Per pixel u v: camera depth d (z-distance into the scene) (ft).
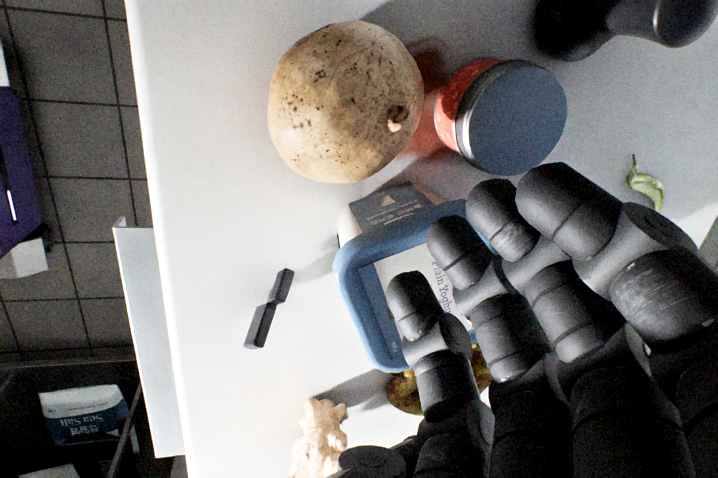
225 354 1.314
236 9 0.882
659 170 1.339
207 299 1.205
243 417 1.463
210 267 1.159
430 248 0.644
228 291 1.208
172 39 0.882
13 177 2.952
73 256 3.886
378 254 0.873
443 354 0.617
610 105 1.187
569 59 1.055
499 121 0.926
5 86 2.964
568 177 0.387
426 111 1.076
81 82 3.240
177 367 1.304
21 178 3.054
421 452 0.550
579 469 0.344
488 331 0.567
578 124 1.194
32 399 3.946
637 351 0.397
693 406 0.268
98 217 3.766
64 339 4.278
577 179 0.386
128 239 1.123
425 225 0.855
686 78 1.198
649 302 0.326
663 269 0.326
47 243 3.507
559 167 0.397
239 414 1.452
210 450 1.507
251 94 0.969
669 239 0.345
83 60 3.175
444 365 0.609
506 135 0.946
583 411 0.378
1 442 4.107
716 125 1.302
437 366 0.611
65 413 3.836
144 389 1.377
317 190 1.119
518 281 0.518
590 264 0.381
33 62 3.112
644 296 0.330
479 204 0.530
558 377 0.450
